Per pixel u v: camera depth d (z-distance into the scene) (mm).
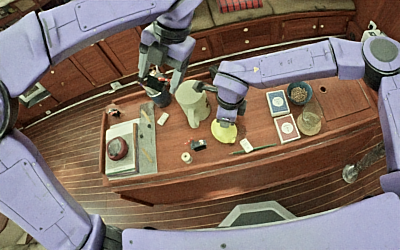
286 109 719
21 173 160
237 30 1646
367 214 160
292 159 708
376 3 1153
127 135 798
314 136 642
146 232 213
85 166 1700
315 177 1265
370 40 287
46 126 2102
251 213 1042
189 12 299
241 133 738
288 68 393
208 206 1346
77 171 1696
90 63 1669
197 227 1294
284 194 1270
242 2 1505
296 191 1258
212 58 1915
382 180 246
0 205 148
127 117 882
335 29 1672
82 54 1558
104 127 861
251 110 769
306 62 374
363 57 298
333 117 682
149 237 207
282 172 862
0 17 1581
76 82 1818
